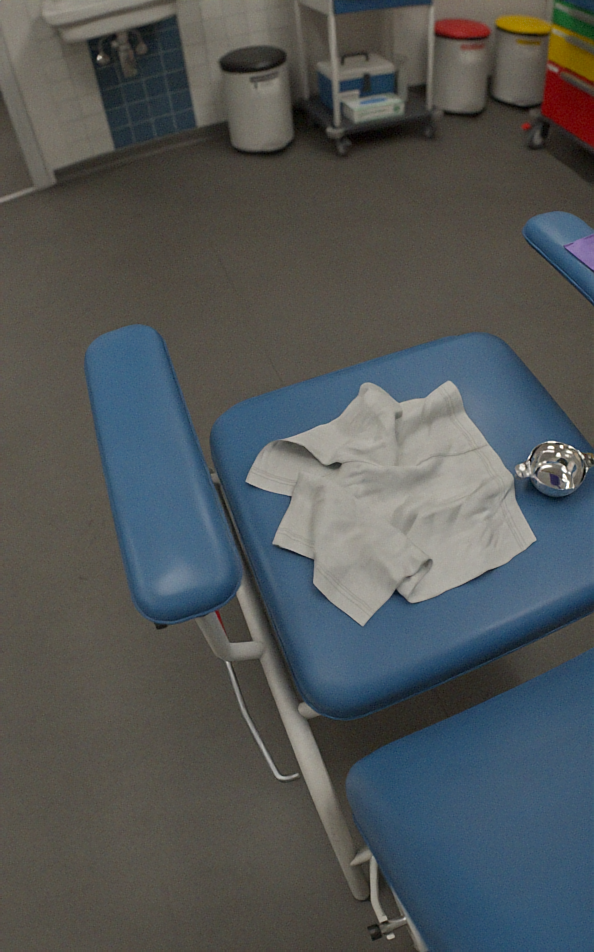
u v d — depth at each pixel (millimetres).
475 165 2473
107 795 1121
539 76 2720
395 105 2485
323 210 2306
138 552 623
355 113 2459
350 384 1021
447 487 880
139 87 2508
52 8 1910
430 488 880
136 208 2451
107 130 2605
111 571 1435
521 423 941
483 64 2616
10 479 1629
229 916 970
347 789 594
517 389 985
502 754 438
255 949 931
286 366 1798
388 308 1921
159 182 2576
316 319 1914
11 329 2035
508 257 2050
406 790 456
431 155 2546
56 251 2314
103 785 1133
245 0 2360
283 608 797
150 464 687
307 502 870
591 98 2107
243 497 906
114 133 2628
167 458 691
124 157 2739
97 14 1869
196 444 723
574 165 2456
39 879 1015
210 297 2026
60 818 1092
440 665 739
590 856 231
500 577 792
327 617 780
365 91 2517
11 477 1633
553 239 900
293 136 2692
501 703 625
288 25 2508
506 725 520
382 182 2414
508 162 2482
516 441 921
